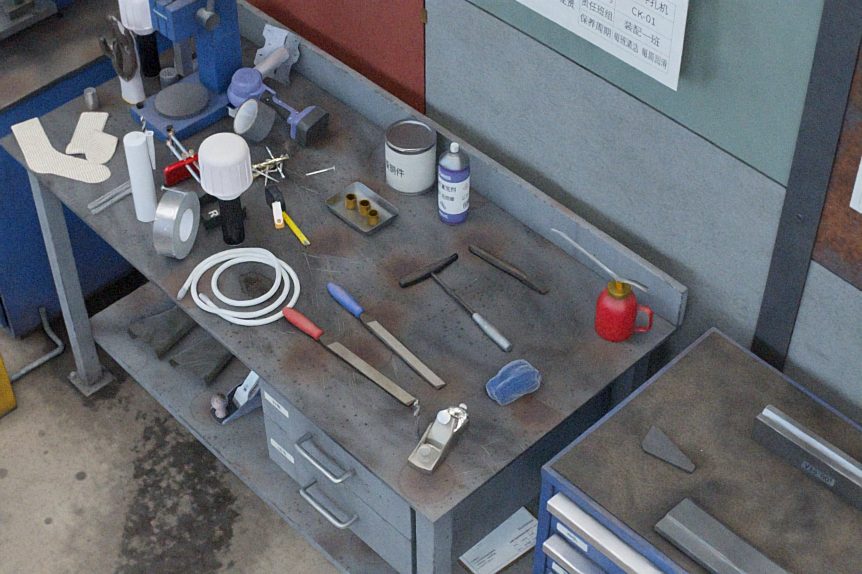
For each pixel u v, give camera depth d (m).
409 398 2.704
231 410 3.540
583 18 2.626
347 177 3.170
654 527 2.436
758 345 2.829
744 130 2.567
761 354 2.836
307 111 3.220
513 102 3.043
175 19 3.084
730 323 2.870
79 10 3.749
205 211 3.089
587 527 2.479
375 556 3.236
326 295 2.907
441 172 2.970
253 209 3.094
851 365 2.658
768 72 2.449
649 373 3.167
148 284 3.863
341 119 3.319
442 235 3.036
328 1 3.377
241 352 2.794
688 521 2.413
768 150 2.546
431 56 3.181
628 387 2.948
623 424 2.602
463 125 3.224
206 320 2.855
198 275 2.934
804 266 2.616
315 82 3.410
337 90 3.354
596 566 2.574
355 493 2.817
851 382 2.681
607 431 2.591
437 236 3.034
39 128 3.295
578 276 2.949
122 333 3.731
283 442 2.958
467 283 2.934
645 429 2.594
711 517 2.423
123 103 3.367
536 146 3.061
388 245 3.014
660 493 2.489
